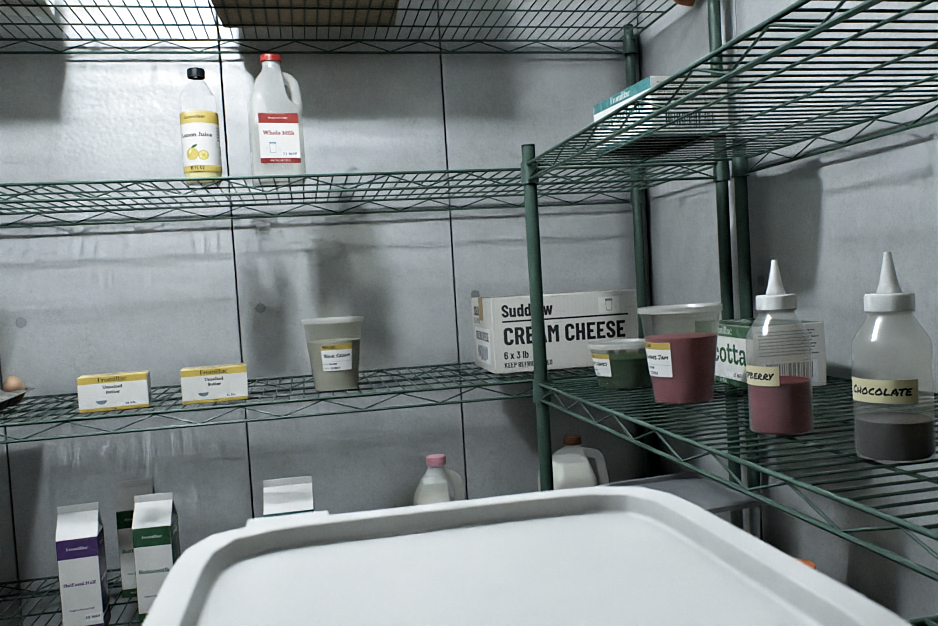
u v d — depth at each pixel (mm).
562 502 328
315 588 262
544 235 2064
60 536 1475
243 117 1906
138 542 1522
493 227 2036
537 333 1511
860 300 1327
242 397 1524
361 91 1959
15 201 1380
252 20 1754
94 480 1865
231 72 1897
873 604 207
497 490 2060
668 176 1828
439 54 1995
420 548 296
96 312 1854
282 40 1889
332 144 1949
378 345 1987
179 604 235
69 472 1854
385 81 1970
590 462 2108
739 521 1673
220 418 1917
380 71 1967
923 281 1189
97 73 1839
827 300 1411
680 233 1941
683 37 1861
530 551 286
